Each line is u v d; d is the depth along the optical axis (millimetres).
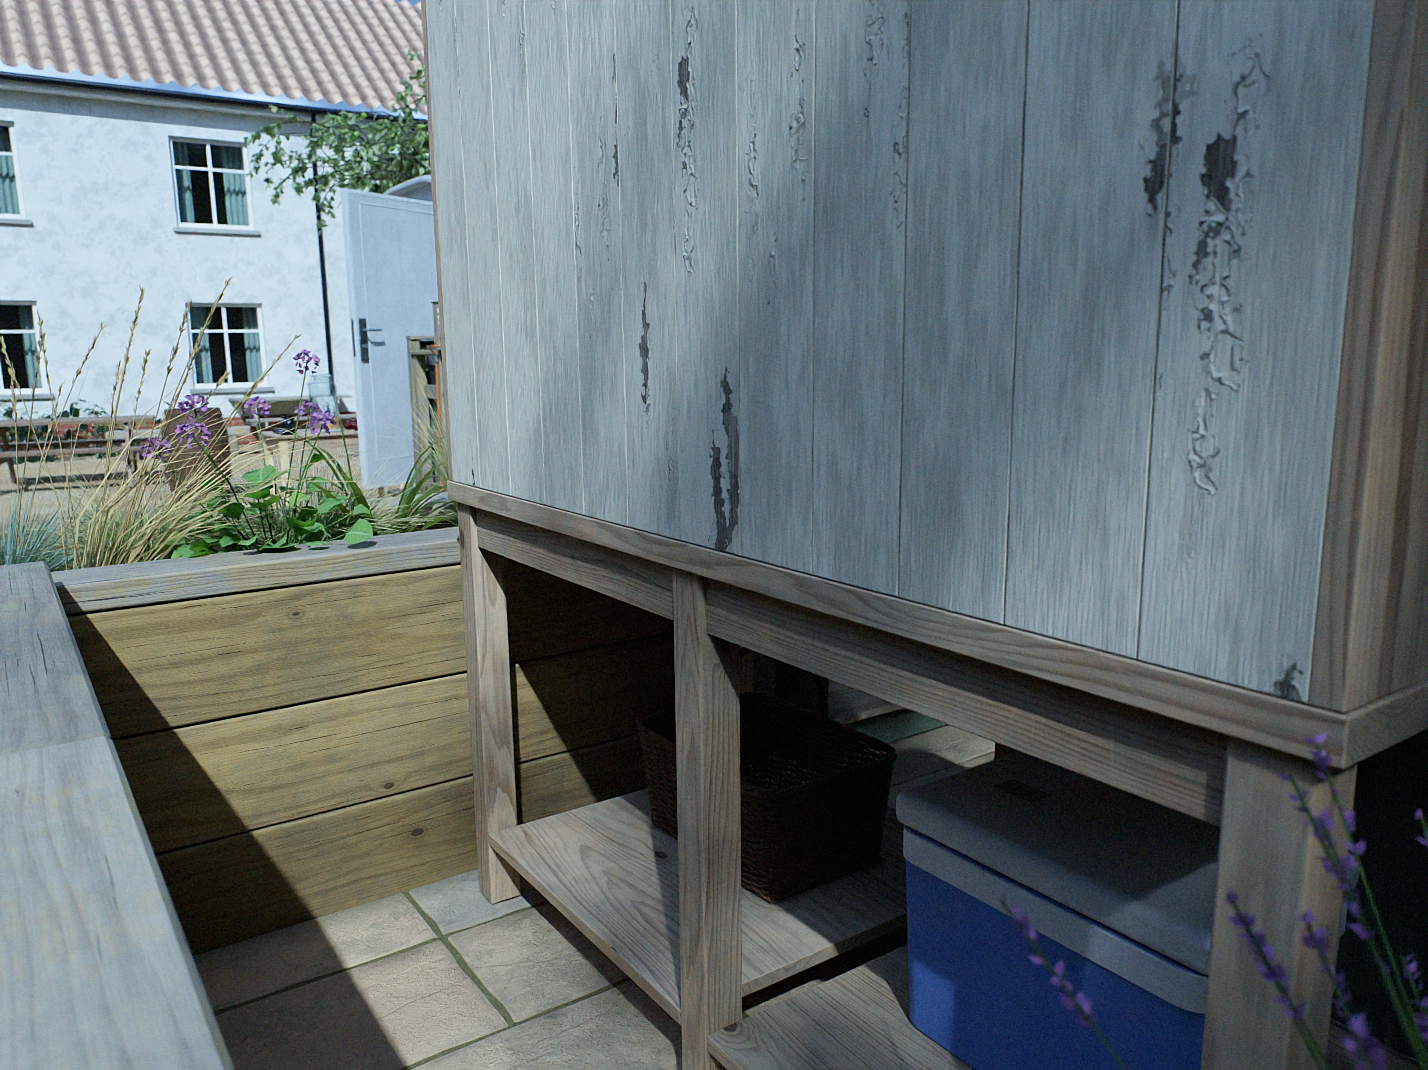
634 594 1385
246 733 1800
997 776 1356
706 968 1329
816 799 1647
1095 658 783
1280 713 673
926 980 1316
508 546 1708
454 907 1935
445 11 1625
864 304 944
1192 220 685
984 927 1219
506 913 1920
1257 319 658
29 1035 482
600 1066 1502
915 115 869
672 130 1161
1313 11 611
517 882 1960
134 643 1679
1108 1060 1098
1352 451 621
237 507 1919
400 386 7501
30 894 608
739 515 1140
